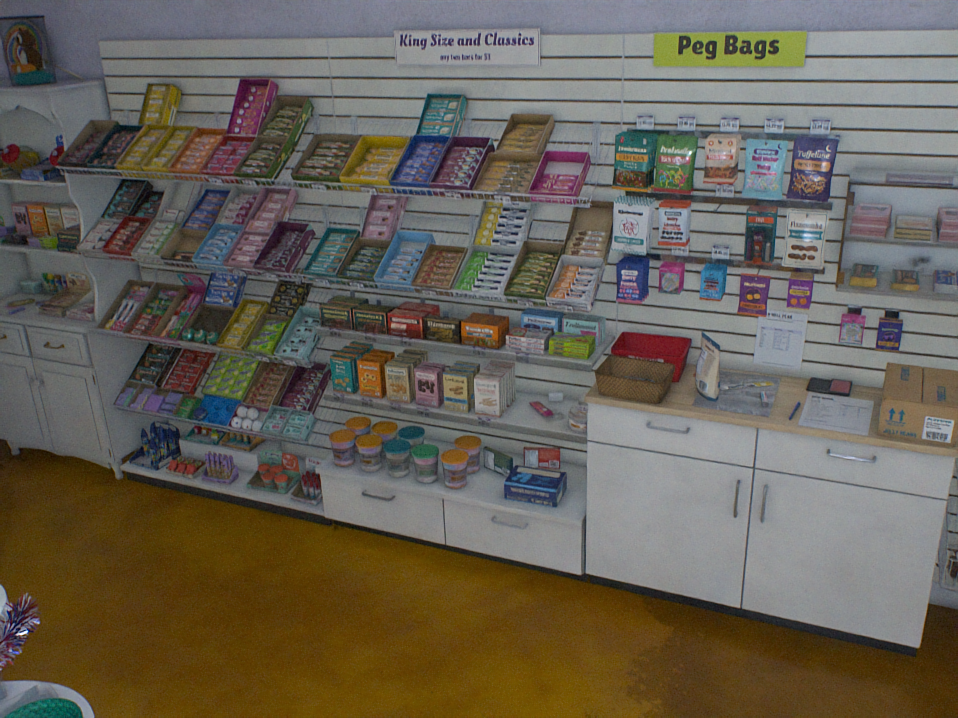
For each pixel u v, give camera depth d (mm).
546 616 3533
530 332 3527
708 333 3468
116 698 3210
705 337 3233
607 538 3517
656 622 3477
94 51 4181
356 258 3662
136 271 4553
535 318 3606
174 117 4018
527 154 3271
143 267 4550
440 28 3470
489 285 3396
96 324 4347
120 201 4252
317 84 3753
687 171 3093
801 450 3065
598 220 3435
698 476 3259
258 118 3761
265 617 3591
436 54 3487
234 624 3558
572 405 3752
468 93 3501
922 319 3136
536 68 3358
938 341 3142
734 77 3093
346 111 3745
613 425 3322
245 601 3689
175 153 3816
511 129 3429
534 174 3235
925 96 2885
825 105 3023
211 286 4218
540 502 3629
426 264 3522
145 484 4592
